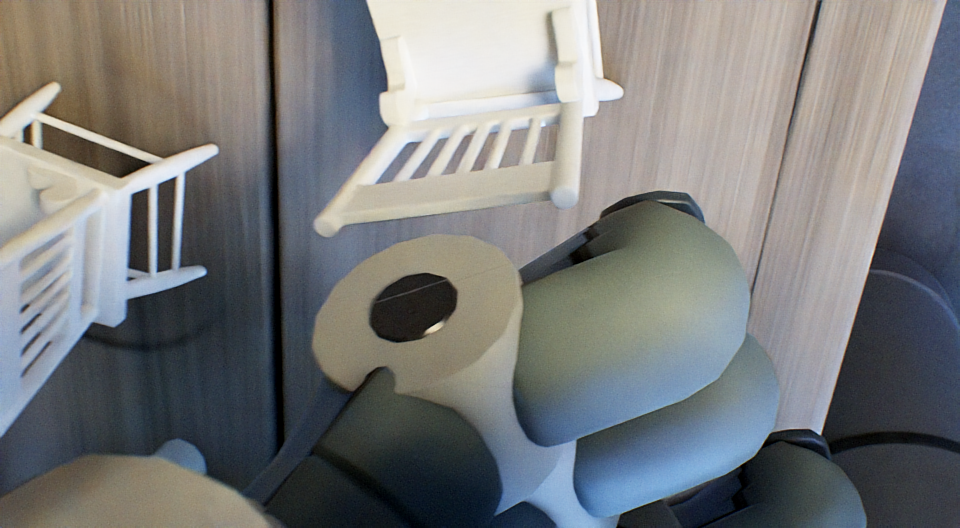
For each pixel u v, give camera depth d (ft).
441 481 0.319
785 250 0.734
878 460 2.293
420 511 0.312
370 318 0.354
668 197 0.386
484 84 0.614
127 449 0.998
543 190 0.482
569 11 0.573
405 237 0.808
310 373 0.895
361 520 0.302
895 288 3.045
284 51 0.762
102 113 0.830
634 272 0.343
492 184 0.500
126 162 0.846
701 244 0.352
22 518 0.183
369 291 0.367
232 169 0.823
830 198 0.709
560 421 0.350
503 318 0.337
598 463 0.425
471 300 0.348
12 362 0.647
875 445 2.345
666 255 0.345
